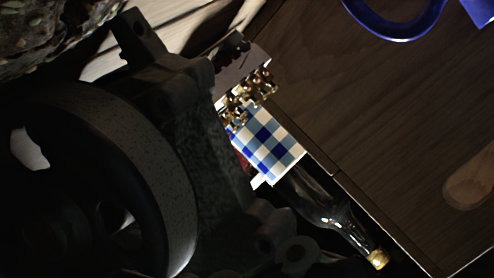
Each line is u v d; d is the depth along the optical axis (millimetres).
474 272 4278
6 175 311
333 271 147
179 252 308
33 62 203
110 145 282
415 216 586
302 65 582
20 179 309
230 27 549
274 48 588
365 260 149
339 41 561
